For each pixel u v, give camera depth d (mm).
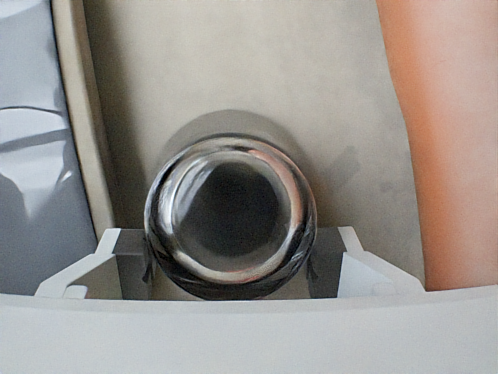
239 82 187
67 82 161
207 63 185
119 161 188
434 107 143
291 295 196
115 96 186
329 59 187
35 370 77
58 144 162
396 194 193
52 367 78
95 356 82
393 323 91
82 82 161
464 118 137
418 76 144
